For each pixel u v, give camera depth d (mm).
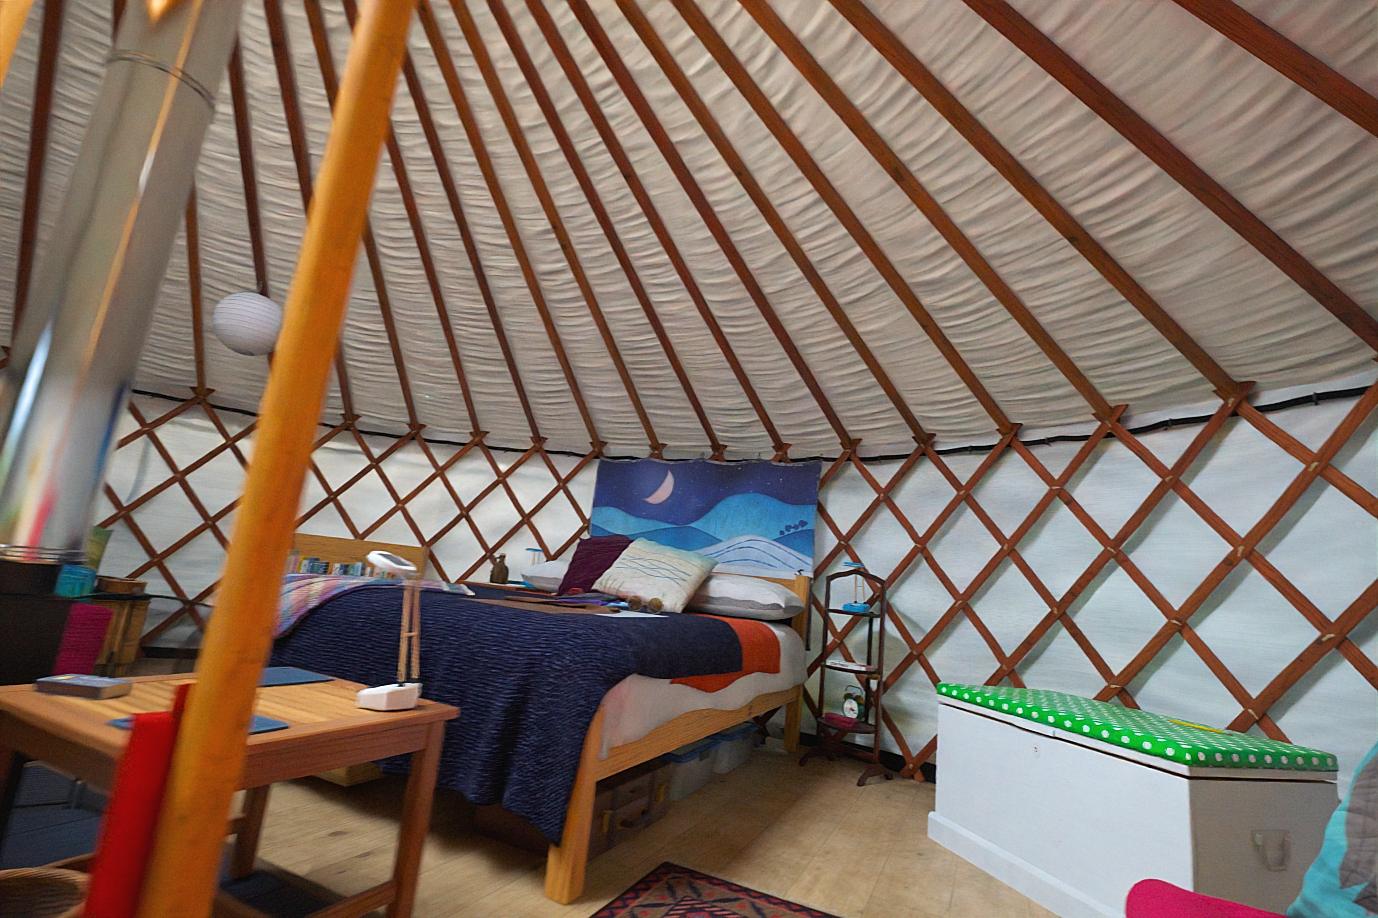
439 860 1639
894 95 1952
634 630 1796
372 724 1146
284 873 1467
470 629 1800
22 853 1433
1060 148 1834
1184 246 1880
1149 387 2383
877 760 2816
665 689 1886
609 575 3039
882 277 2564
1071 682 2536
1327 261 1711
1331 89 1376
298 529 4118
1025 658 2703
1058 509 2709
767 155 2351
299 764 1049
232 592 819
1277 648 1994
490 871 1611
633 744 1778
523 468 4358
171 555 3843
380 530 4232
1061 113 1756
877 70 1917
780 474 3638
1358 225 1597
